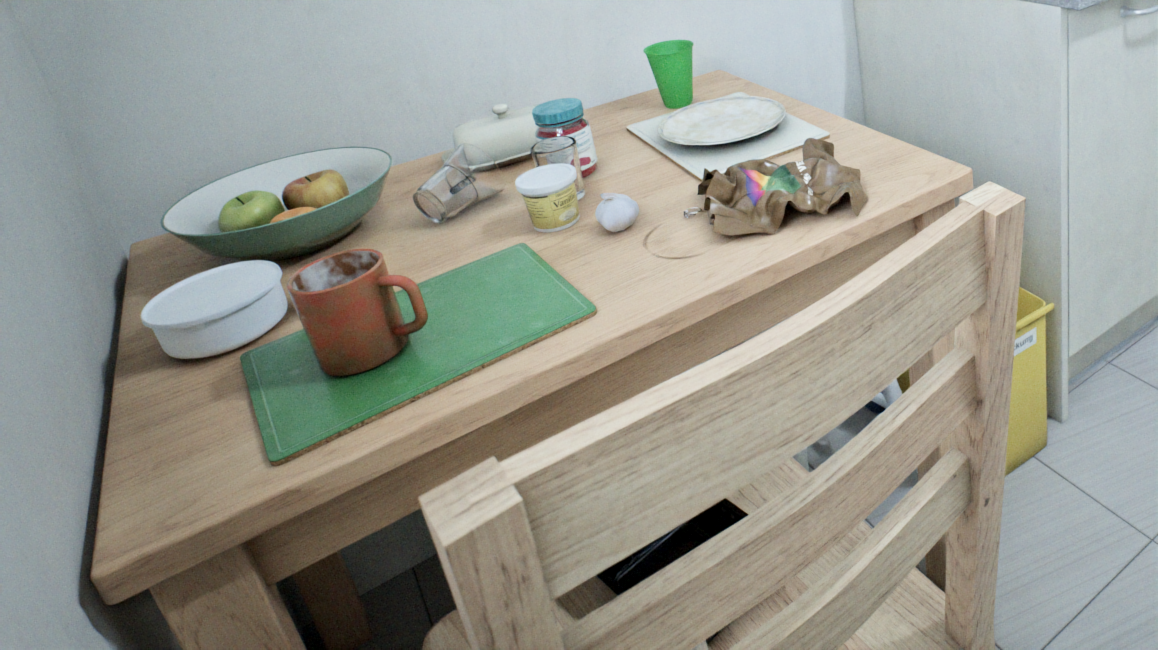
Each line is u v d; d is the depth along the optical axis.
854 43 1.868
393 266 0.995
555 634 0.413
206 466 0.698
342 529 0.739
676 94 1.418
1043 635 1.280
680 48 1.453
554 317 0.851
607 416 0.419
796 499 0.528
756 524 0.513
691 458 0.440
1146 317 1.949
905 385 1.638
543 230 1.040
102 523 0.648
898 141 1.217
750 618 0.849
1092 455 1.608
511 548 0.378
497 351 0.805
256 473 0.685
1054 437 1.660
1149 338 1.922
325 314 0.759
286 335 0.874
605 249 0.989
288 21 1.197
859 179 1.085
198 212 1.057
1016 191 1.596
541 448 0.401
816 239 0.968
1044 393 1.584
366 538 1.436
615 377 0.880
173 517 0.647
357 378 0.783
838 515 0.549
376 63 1.279
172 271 1.031
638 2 1.524
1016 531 1.460
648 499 0.430
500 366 0.793
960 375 0.636
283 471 0.685
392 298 0.808
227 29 1.155
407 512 0.773
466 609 0.371
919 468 1.302
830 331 0.484
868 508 0.572
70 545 0.626
